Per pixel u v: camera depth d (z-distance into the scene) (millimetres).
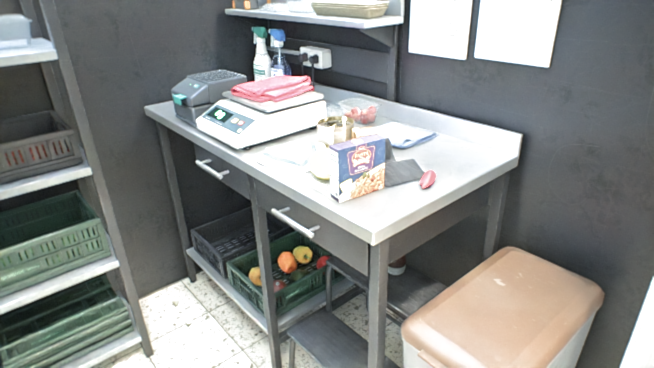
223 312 1980
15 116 1537
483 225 1417
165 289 2137
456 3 1239
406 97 1498
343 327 1576
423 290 1412
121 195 1871
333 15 1434
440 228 1139
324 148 1268
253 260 1864
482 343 933
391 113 1522
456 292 1080
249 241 2111
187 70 1885
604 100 1037
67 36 1562
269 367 1698
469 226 1462
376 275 973
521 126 1215
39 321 1694
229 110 1404
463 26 1245
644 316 833
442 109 1399
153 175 1935
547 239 1260
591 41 1020
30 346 1527
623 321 1165
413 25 1374
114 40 1664
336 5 1388
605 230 1128
